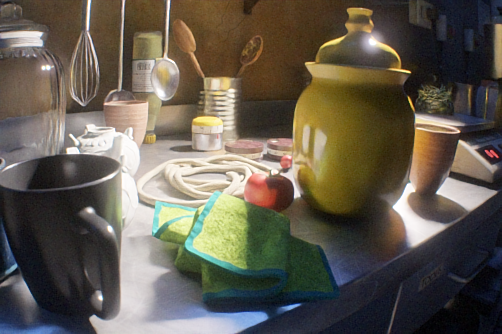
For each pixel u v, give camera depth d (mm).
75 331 219
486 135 687
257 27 1010
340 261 335
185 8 876
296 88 1139
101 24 767
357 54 383
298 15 1083
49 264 212
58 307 228
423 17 1086
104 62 795
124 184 350
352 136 381
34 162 269
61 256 213
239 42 988
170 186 533
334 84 398
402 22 1258
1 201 203
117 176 241
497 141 687
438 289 468
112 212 238
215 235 293
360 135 379
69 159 285
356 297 311
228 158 641
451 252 461
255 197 423
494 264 1488
